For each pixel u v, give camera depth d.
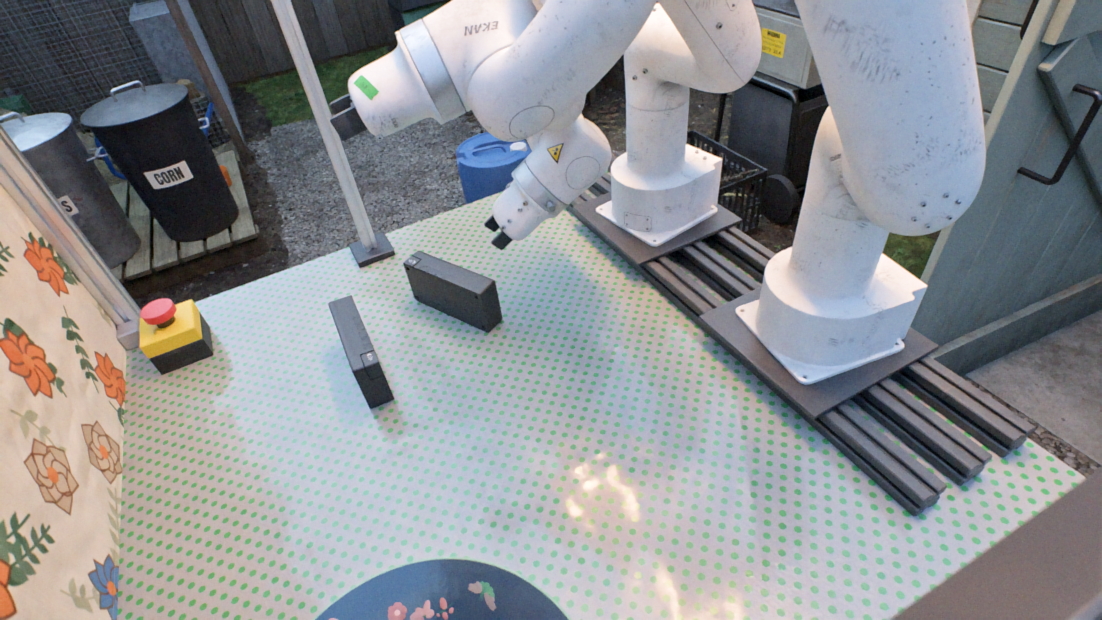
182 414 0.730
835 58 0.350
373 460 0.647
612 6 0.389
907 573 0.501
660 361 0.707
